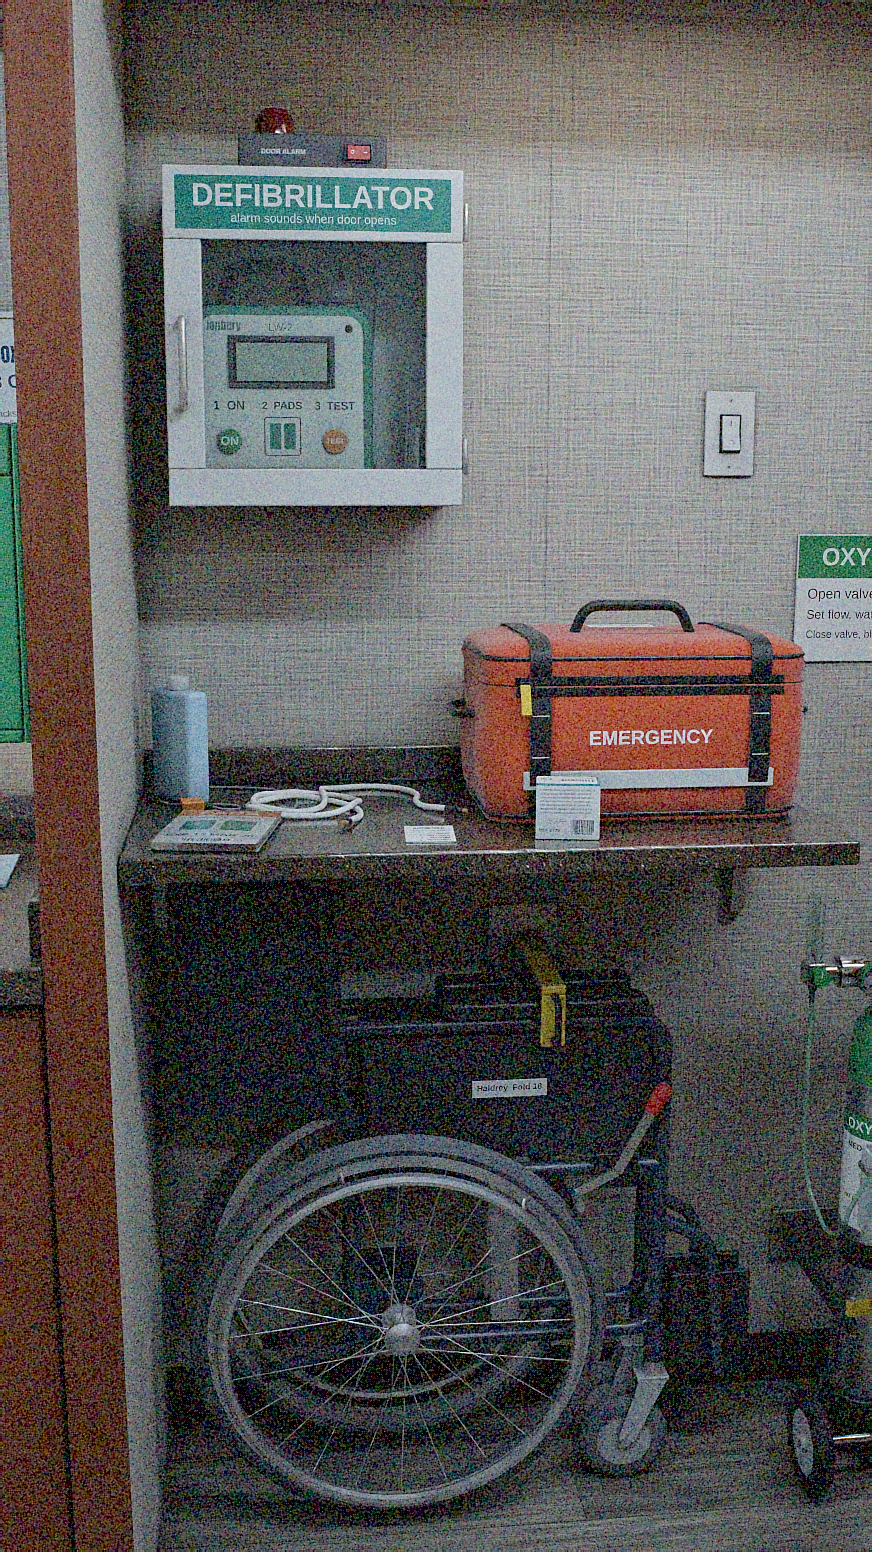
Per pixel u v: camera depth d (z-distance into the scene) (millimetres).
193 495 1859
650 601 1912
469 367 2049
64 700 1481
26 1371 1628
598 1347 2050
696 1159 2306
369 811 1931
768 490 2125
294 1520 2061
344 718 2121
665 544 2124
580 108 2001
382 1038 2034
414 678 2121
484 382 2055
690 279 2059
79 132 1432
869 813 2231
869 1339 2150
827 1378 2234
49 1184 1593
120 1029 1692
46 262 1404
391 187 1816
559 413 2073
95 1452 1635
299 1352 2295
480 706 1859
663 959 2239
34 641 1467
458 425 1877
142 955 2009
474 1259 2297
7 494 1456
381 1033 1984
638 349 2069
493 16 1968
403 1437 2067
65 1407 1659
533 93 1991
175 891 1963
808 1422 2092
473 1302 2167
